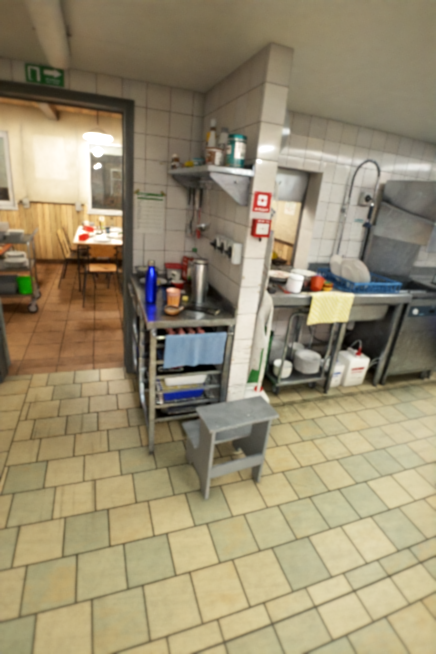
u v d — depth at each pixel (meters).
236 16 1.204
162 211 2.466
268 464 2.051
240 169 1.557
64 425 2.192
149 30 1.383
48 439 2.059
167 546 1.512
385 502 1.850
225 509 1.725
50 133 5.388
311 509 1.770
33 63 1.891
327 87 1.877
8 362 2.755
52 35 1.238
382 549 1.584
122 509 1.665
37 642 1.126
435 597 1.387
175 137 2.302
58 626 1.179
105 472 1.870
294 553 1.534
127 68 1.889
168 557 1.465
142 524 1.601
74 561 1.404
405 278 3.369
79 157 5.660
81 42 1.562
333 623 1.273
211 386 2.013
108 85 2.057
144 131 2.225
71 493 1.719
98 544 1.485
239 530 1.621
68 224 6.010
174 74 1.926
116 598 1.290
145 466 1.942
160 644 1.164
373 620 1.293
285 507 1.769
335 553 1.549
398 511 1.799
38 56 1.790
